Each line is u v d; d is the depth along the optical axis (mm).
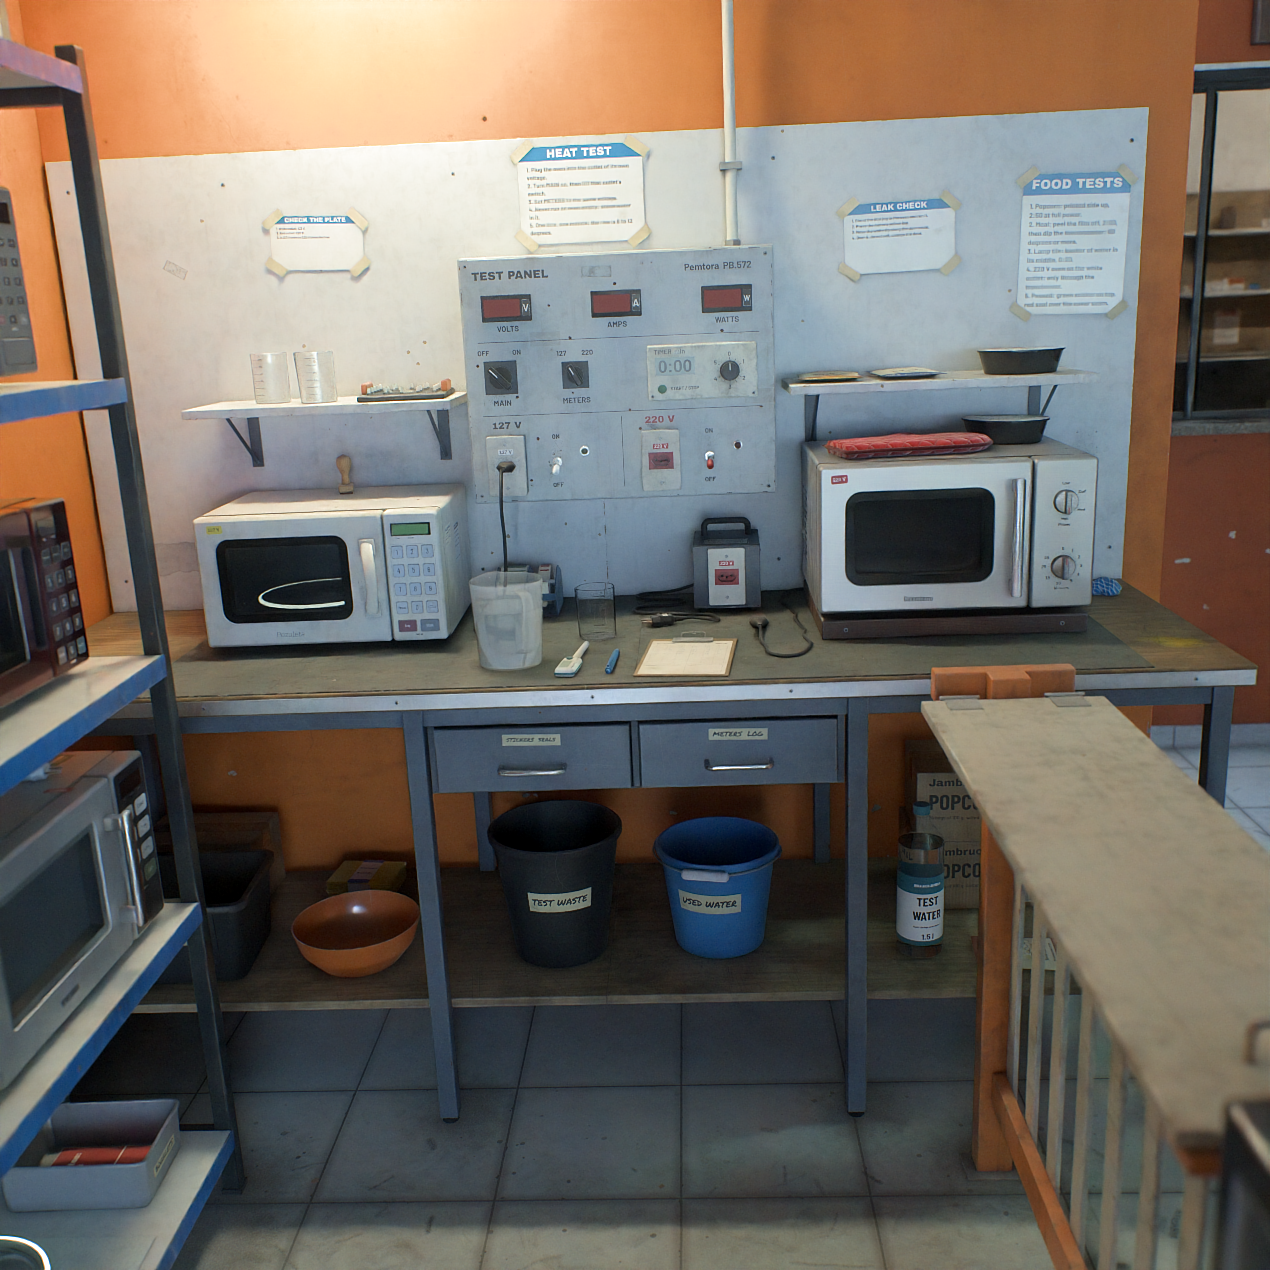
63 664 1794
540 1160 2254
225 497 2716
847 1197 2128
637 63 2479
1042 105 2473
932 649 2217
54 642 1771
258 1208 2164
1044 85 2463
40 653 1734
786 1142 2273
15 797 1758
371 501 2438
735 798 2871
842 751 2168
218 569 2341
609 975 2399
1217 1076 1003
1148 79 2454
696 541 2559
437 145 2516
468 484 2690
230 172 2543
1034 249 2525
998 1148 2159
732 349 2399
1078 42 2441
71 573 1821
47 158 2564
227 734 2875
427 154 2521
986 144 2480
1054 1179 1838
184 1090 2506
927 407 2615
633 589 2737
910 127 2477
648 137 2498
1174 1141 947
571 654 2287
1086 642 2219
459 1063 2555
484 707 2118
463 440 2666
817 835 2818
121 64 2513
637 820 2894
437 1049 2325
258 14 2480
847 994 2269
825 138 2487
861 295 2562
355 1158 2281
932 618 2291
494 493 2460
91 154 1768
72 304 2622
